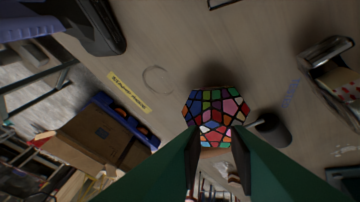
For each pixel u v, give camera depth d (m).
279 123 0.153
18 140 3.818
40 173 4.202
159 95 0.203
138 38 0.150
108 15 0.127
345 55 0.113
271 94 0.158
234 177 0.304
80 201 4.501
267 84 0.151
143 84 0.196
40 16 0.080
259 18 0.112
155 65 0.169
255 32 0.120
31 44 0.915
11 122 3.120
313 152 0.207
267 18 0.111
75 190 4.688
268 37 0.120
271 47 0.125
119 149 1.366
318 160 0.218
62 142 1.199
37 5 0.079
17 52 1.043
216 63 0.149
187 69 0.163
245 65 0.142
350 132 0.165
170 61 0.161
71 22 0.102
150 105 0.223
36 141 2.559
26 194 3.785
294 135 0.193
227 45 0.133
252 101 0.171
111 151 1.292
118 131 1.438
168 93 0.196
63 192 4.423
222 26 0.123
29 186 3.897
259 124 0.172
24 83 0.767
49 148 1.131
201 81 0.169
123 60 0.175
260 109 0.176
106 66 0.189
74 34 0.118
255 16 0.112
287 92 0.149
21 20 0.072
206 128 0.122
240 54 0.136
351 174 0.211
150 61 0.167
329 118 0.159
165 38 0.143
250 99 0.170
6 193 3.442
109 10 0.134
